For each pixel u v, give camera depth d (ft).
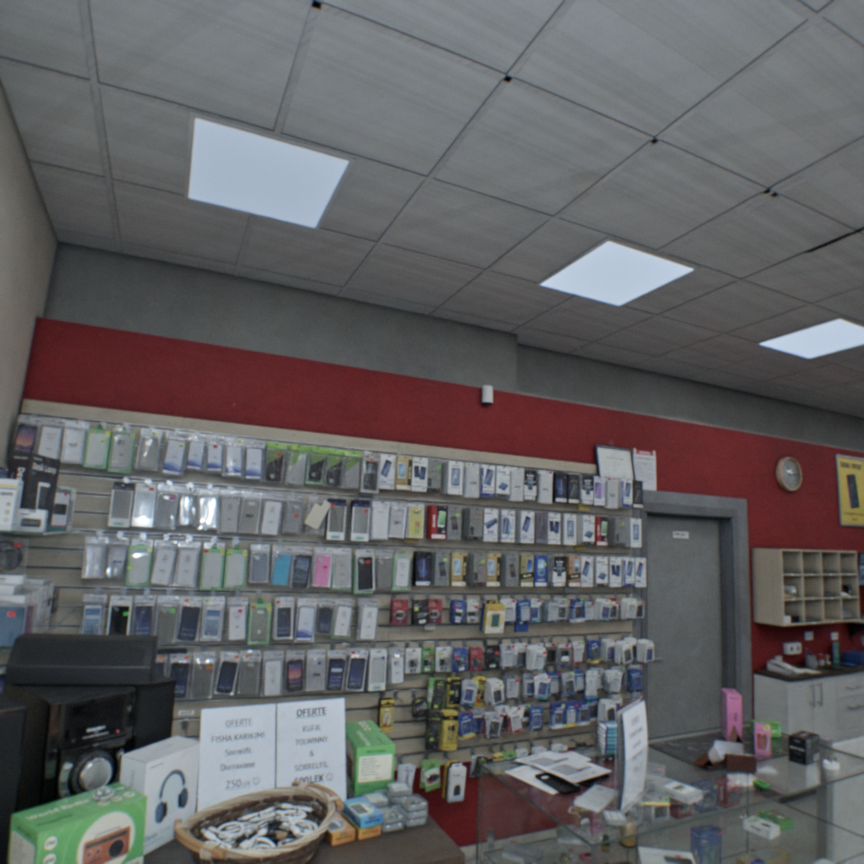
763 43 5.112
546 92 5.925
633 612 12.112
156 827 4.541
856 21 4.770
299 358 10.529
